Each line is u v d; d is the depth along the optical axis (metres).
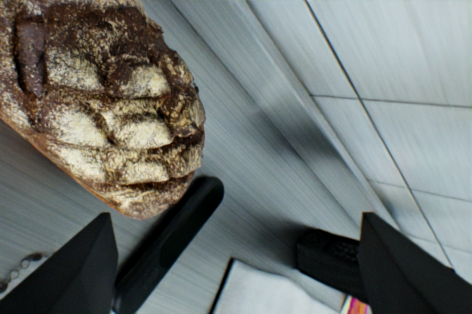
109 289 0.068
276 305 0.491
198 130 0.253
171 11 0.351
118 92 0.190
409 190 0.505
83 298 0.057
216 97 0.399
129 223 0.334
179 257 0.378
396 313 0.052
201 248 0.398
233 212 0.430
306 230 0.542
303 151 0.495
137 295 0.327
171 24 0.352
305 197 0.534
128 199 0.223
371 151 0.463
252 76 0.394
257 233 0.463
